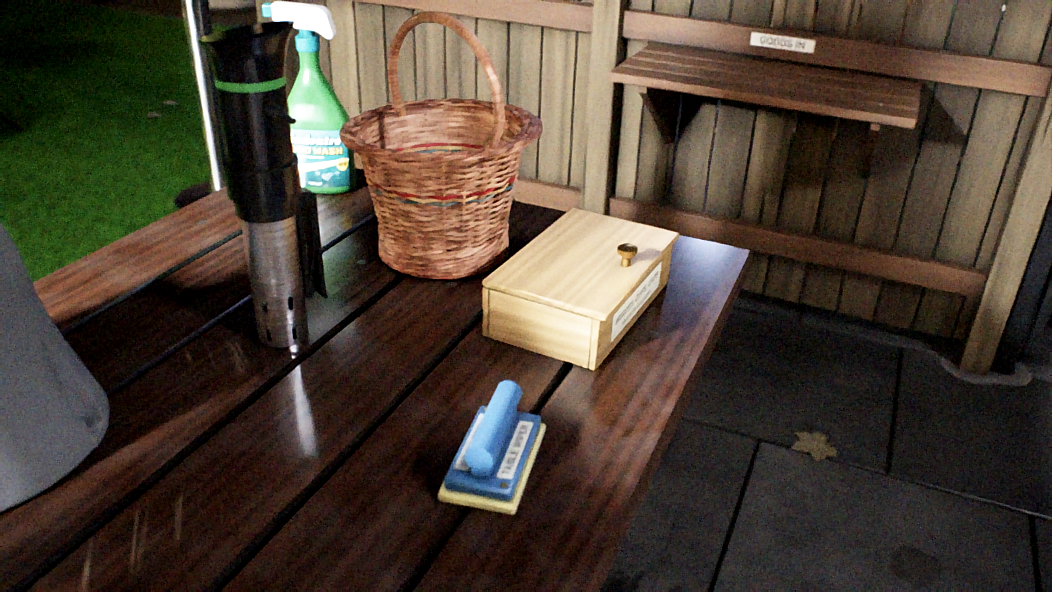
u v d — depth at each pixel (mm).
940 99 2127
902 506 1870
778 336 2462
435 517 722
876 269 2346
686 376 917
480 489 725
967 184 2192
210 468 761
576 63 2656
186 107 4026
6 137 3586
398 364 913
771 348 2405
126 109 3947
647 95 2073
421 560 682
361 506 729
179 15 5639
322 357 919
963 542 1783
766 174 2386
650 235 1050
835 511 1848
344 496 739
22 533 685
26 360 712
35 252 2721
